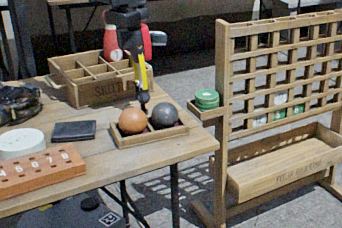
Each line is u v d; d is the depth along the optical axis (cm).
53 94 146.4
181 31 380.6
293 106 191.8
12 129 125.9
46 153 111.5
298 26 172.2
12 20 149.2
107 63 156.2
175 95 315.2
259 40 414.8
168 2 362.8
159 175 232.7
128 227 196.5
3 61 294.9
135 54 126.6
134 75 146.6
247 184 176.3
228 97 164.2
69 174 107.6
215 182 185.6
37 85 151.2
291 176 191.5
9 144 111.3
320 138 225.5
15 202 99.7
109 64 155.5
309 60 184.3
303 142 220.8
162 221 202.6
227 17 403.0
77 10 322.7
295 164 190.0
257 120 182.1
